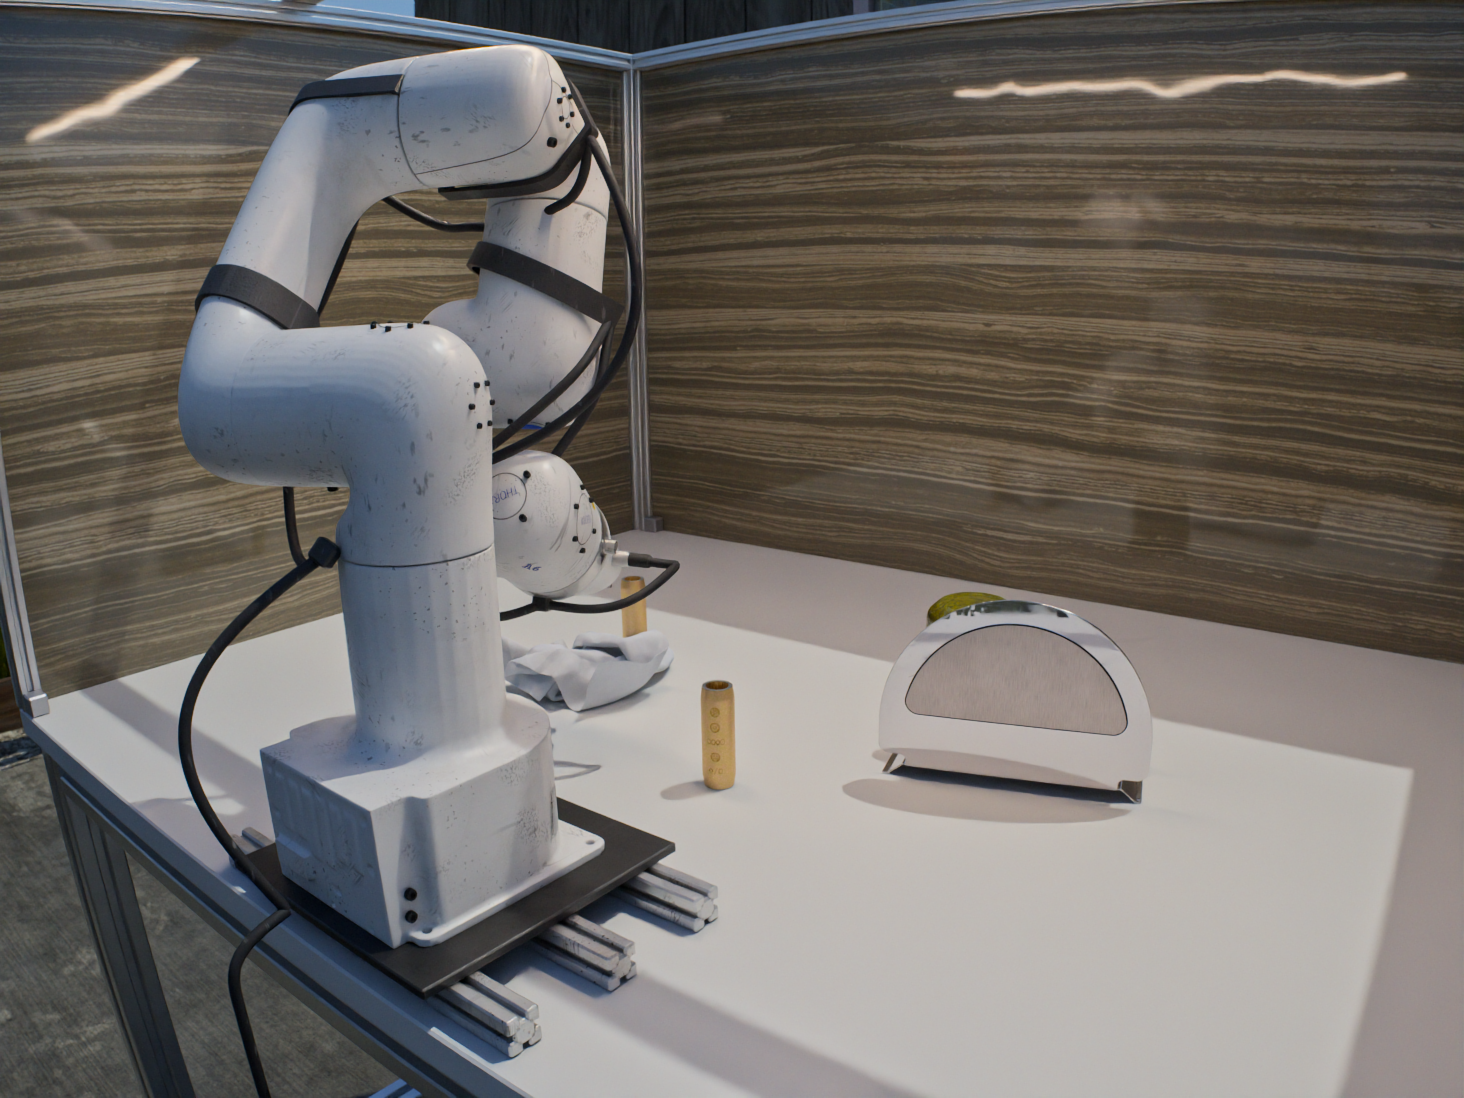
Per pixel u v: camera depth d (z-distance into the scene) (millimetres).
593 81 1272
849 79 1137
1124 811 655
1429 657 886
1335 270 875
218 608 983
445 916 494
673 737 791
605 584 758
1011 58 1019
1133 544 1055
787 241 1233
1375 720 763
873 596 1132
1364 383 880
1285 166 881
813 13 2318
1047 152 1021
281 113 951
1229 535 991
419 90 559
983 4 1004
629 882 567
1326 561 935
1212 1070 415
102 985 1671
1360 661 890
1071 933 529
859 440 1231
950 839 633
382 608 496
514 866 527
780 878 597
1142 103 950
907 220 1134
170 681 899
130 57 817
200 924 1891
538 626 1051
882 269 1166
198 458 513
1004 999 479
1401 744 717
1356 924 507
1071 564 1102
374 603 497
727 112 1244
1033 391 1089
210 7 850
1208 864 584
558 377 638
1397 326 850
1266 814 635
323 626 1056
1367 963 473
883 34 1098
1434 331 830
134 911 882
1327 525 928
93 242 827
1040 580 1128
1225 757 721
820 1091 424
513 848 525
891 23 1069
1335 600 936
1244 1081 405
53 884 1982
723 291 1305
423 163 579
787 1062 444
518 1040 446
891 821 658
